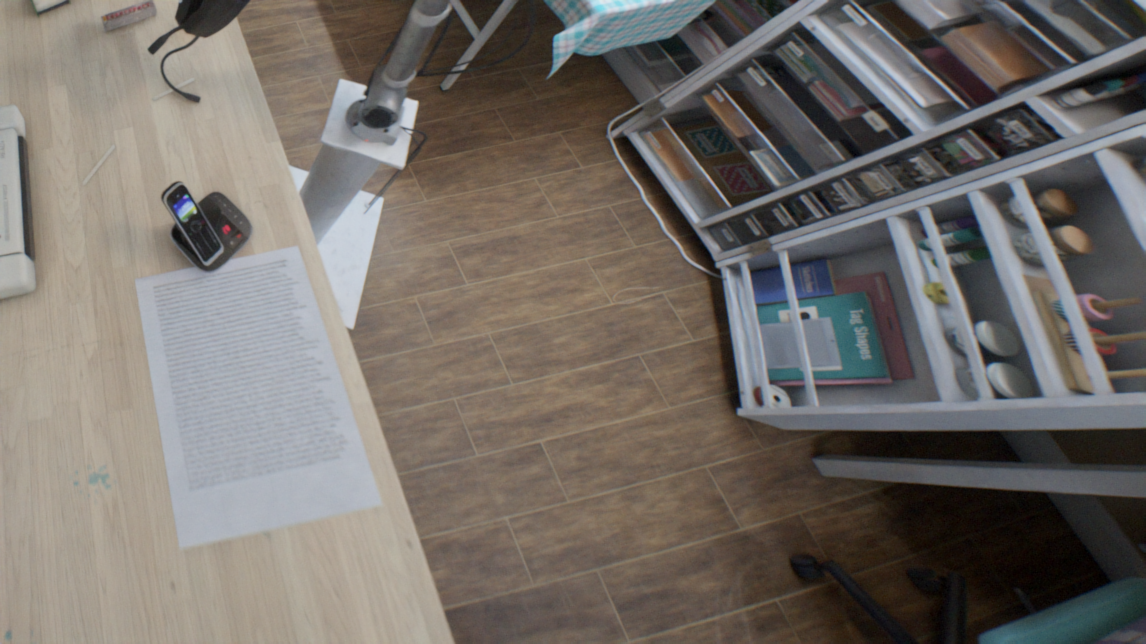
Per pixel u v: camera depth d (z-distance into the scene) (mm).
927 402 1047
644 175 1785
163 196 800
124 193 966
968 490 1262
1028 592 1147
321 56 2162
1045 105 882
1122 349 795
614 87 1968
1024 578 1161
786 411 1236
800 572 1214
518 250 1700
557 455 1411
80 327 853
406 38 834
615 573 1272
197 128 1022
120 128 1037
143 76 1096
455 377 1533
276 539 690
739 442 1379
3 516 731
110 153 1011
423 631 629
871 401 1149
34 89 1104
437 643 622
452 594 1287
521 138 1898
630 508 1335
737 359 1403
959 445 1312
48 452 767
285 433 751
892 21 1177
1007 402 857
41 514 728
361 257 1724
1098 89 826
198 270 882
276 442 746
